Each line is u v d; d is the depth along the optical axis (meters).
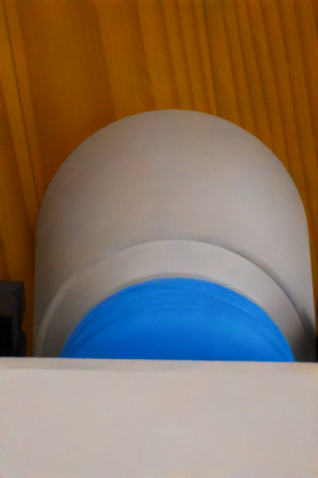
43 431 0.132
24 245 0.280
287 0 0.266
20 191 0.277
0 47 0.269
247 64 0.269
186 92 0.271
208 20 0.267
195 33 0.268
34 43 0.269
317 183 0.276
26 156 0.275
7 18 0.267
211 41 0.268
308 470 0.125
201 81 0.270
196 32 0.268
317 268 0.281
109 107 0.272
